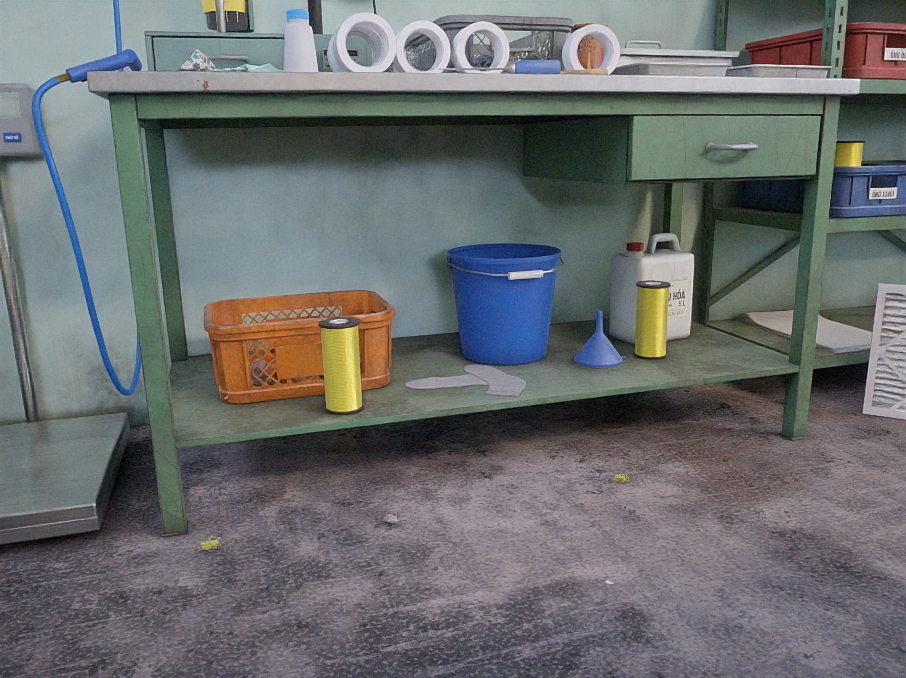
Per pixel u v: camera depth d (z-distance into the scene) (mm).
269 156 1904
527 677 1003
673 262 1906
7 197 1753
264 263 1963
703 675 999
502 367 1770
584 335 2050
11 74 1697
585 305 2269
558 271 2216
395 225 2041
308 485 1592
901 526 1371
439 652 1057
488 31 1453
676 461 1677
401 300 2096
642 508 1464
